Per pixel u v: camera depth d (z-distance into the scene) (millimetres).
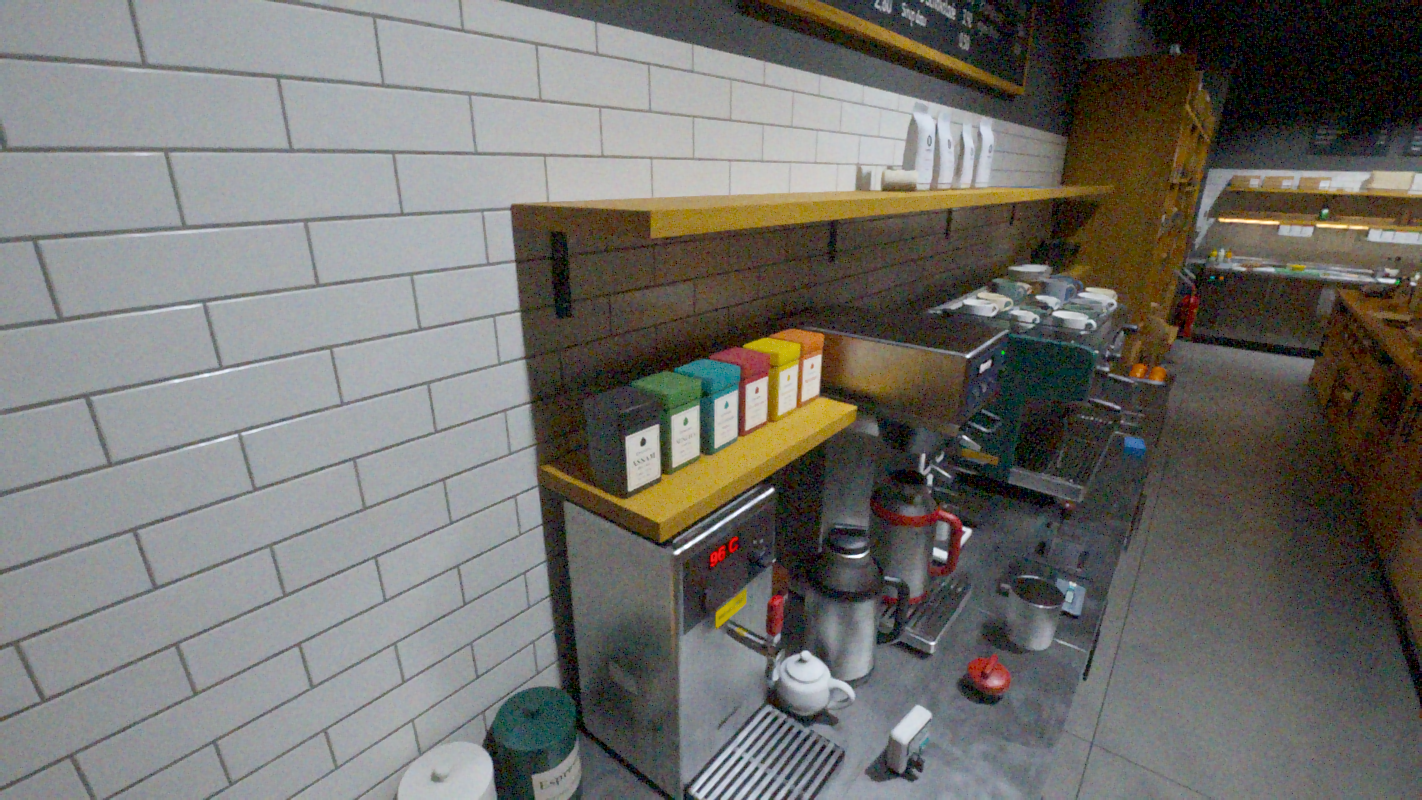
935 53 1616
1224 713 2198
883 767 1022
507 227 794
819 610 1151
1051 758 1034
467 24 697
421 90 674
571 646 1057
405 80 659
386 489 743
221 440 599
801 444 1013
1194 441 4514
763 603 1007
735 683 992
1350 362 4429
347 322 668
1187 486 3852
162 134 516
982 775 1006
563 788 911
